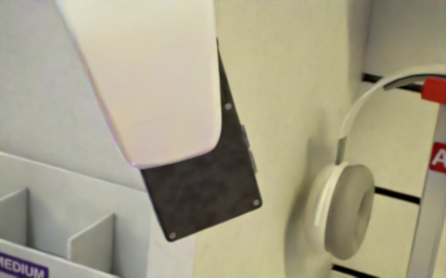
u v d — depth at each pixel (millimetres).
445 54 780
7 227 855
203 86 284
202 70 281
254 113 582
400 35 793
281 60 605
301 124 684
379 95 819
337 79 748
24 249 790
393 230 855
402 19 788
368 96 663
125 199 826
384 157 836
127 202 826
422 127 810
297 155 695
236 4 510
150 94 281
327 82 722
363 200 715
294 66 634
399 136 823
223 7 494
